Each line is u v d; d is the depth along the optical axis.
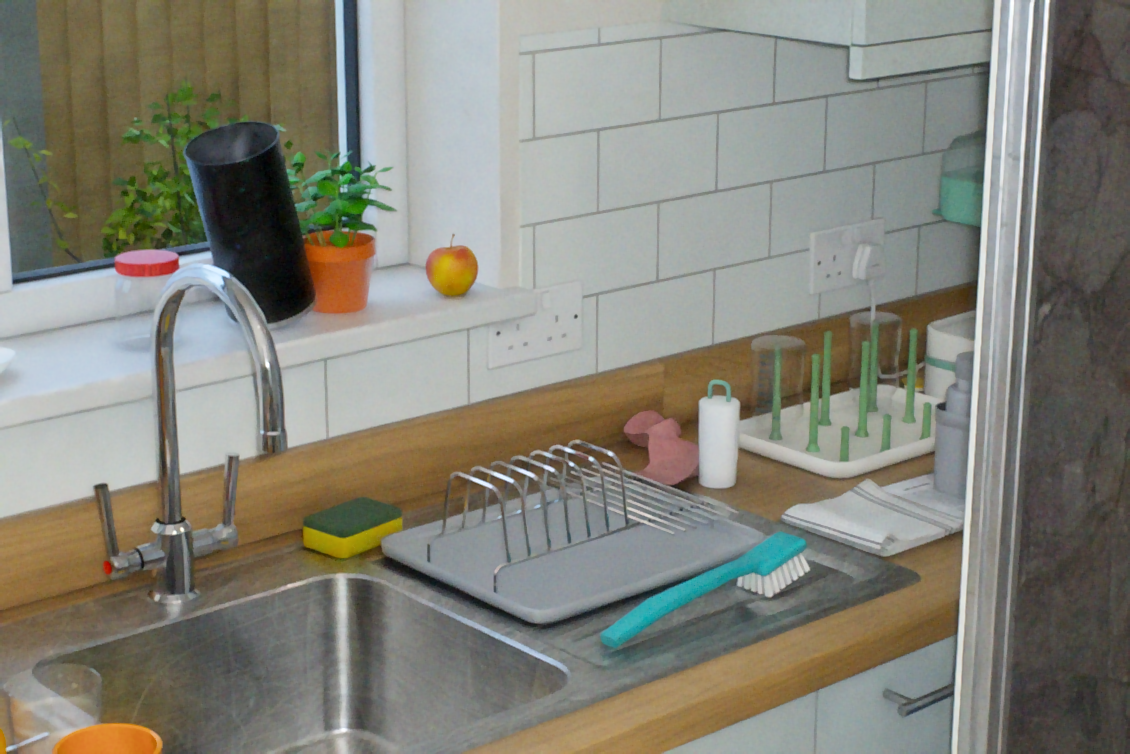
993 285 1.702
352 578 2.230
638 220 2.624
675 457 2.599
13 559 2.133
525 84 2.459
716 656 2.032
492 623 2.104
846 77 2.819
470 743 1.847
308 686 2.233
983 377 1.727
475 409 2.494
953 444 2.454
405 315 2.385
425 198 2.580
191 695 2.139
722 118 2.683
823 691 2.089
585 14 2.501
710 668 2.008
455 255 2.447
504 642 2.070
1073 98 1.731
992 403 1.732
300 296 2.322
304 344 2.292
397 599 2.194
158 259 2.234
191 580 2.154
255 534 2.323
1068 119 1.733
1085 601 1.898
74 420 2.163
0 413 2.070
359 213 2.353
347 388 2.383
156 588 2.150
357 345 2.339
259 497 2.316
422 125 2.558
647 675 1.982
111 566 2.103
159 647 2.106
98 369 2.175
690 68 2.628
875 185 2.904
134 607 2.142
